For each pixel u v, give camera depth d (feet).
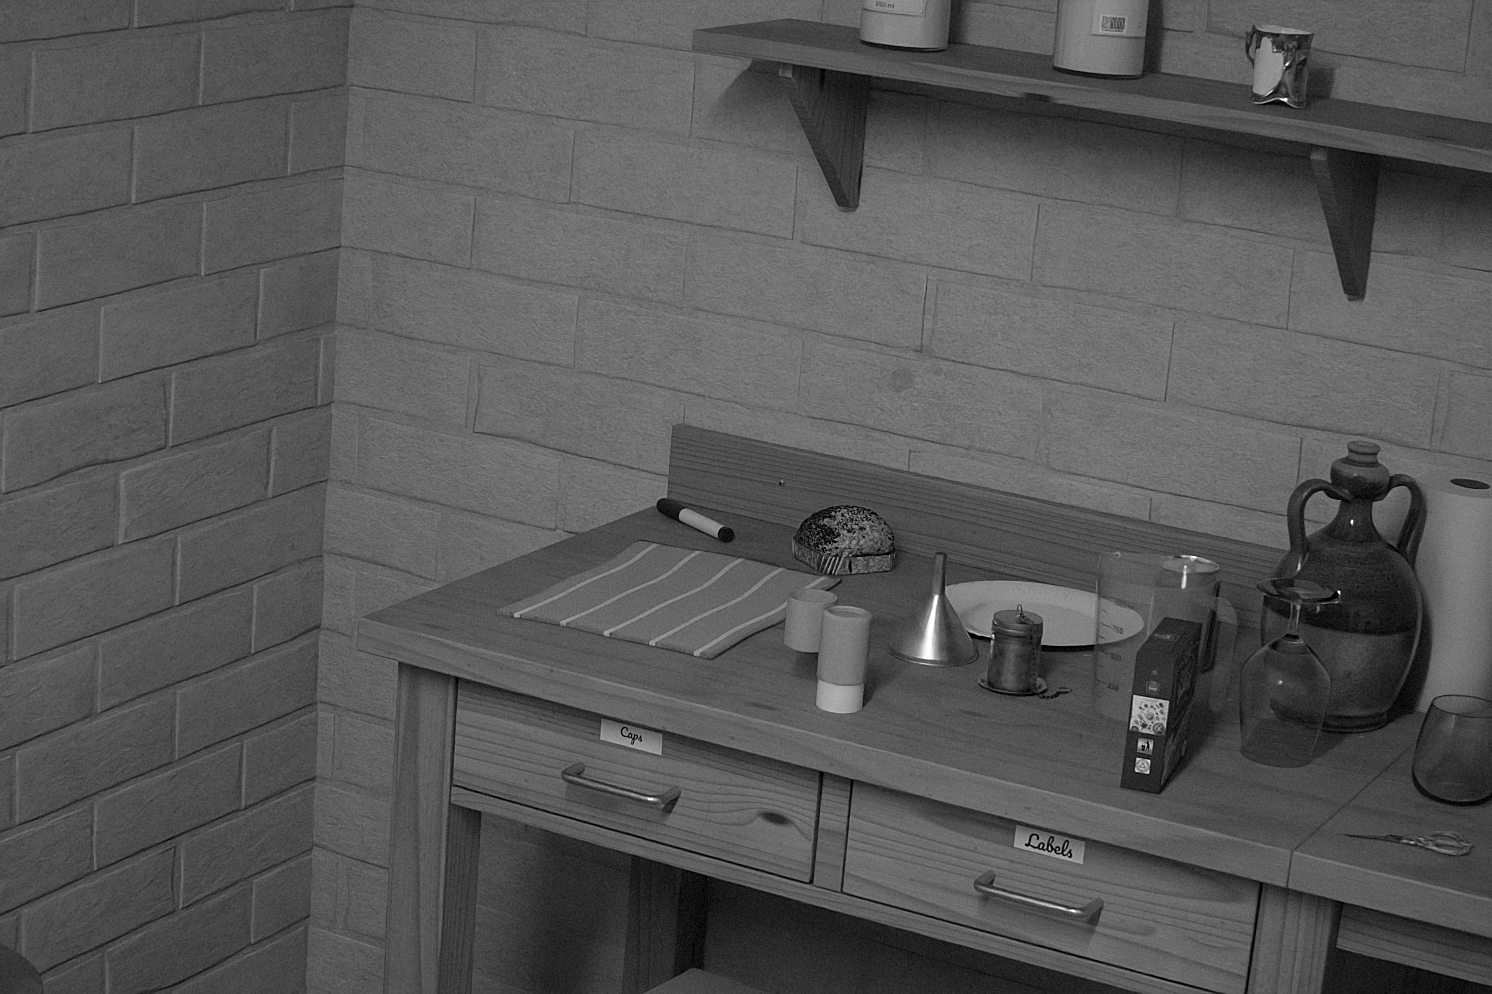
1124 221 11.286
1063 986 11.989
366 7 12.709
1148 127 11.185
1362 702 10.130
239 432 12.617
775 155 11.930
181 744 12.639
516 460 12.742
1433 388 10.838
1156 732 9.450
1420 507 10.247
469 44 12.483
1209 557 11.290
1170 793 9.511
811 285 11.944
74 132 11.352
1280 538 11.217
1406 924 9.191
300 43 12.446
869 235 11.787
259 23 12.204
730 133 11.991
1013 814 9.521
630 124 12.199
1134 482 11.452
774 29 11.358
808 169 11.874
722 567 11.447
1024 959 9.763
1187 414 11.316
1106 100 10.449
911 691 10.282
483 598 10.905
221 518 12.620
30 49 11.046
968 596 11.308
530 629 10.607
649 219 12.248
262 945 13.444
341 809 13.513
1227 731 10.122
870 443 11.951
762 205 11.984
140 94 11.625
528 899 13.120
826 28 11.523
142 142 11.690
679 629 10.686
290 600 13.135
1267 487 11.204
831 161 11.505
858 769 9.754
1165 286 11.256
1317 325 11.000
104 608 12.031
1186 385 11.287
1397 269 10.820
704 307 12.186
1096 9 10.653
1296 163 10.928
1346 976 11.410
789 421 12.114
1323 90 10.830
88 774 12.128
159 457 12.184
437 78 12.586
